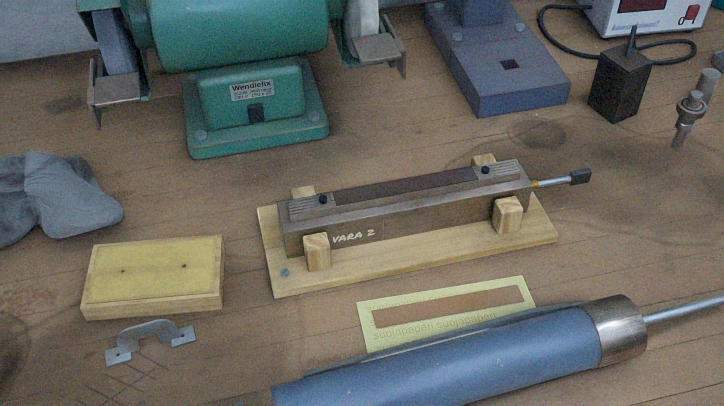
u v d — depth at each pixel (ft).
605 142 2.820
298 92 2.746
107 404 2.057
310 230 2.301
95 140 2.879
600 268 2.377
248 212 2.584
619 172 2.698
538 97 2.929
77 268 2.413
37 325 2.253
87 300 2.222
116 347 2.183
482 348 1.954
